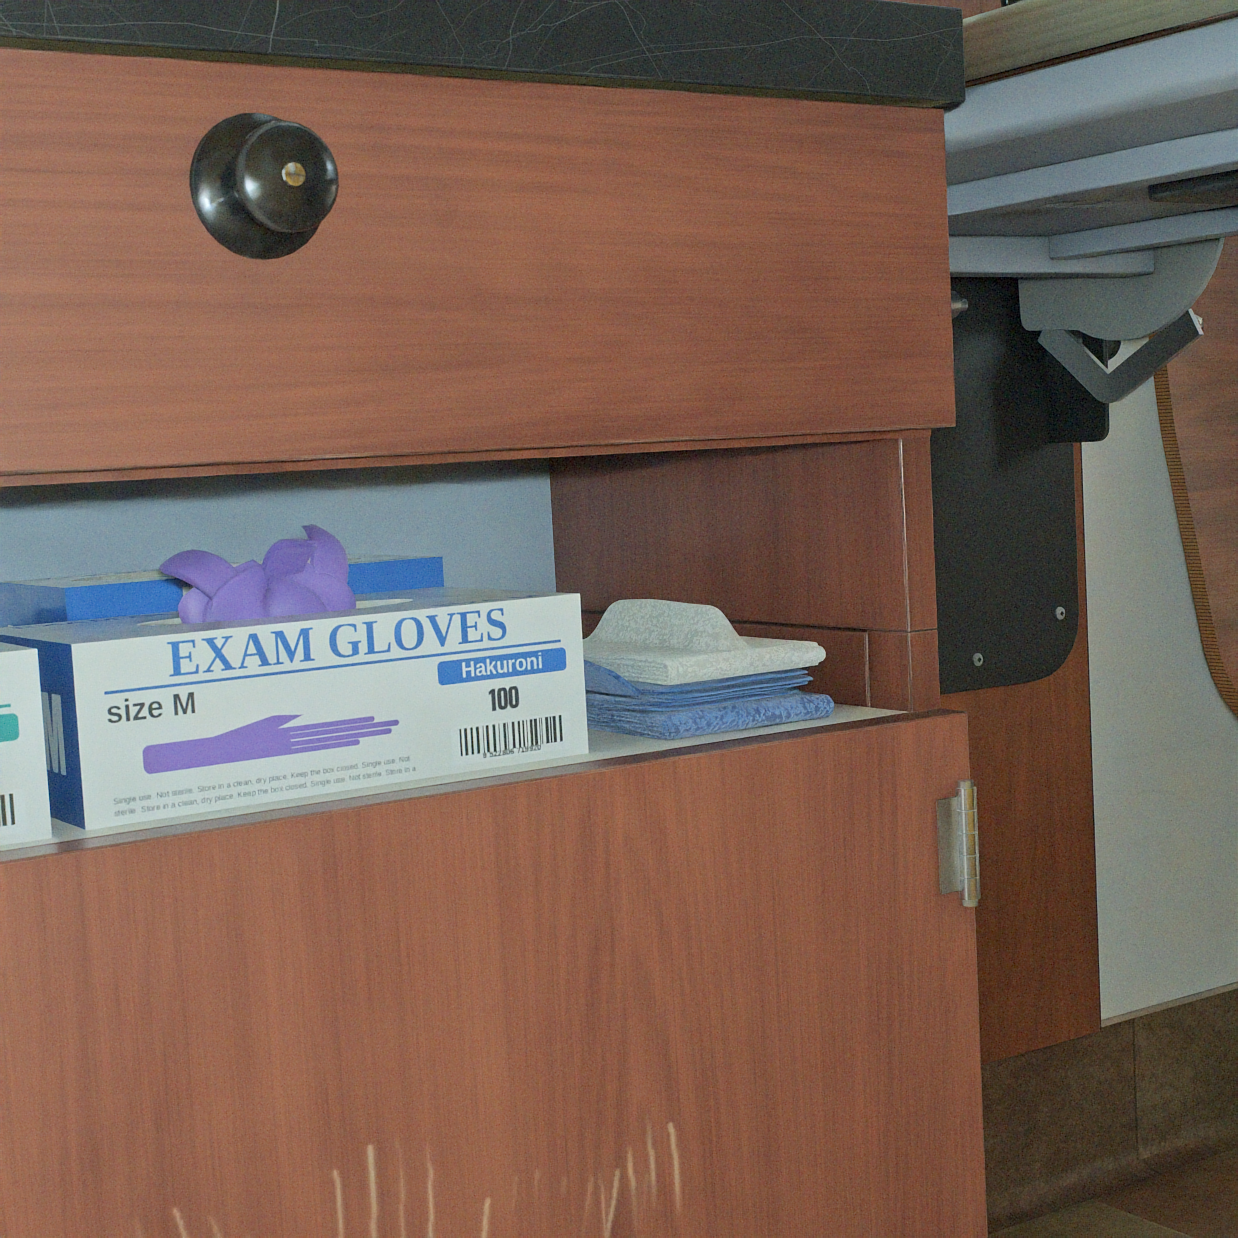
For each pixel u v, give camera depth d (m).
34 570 1.010
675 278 0.821
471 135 0.766
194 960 0.718
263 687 0.768
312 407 0.735
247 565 0.828
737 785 0.849
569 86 0.789
